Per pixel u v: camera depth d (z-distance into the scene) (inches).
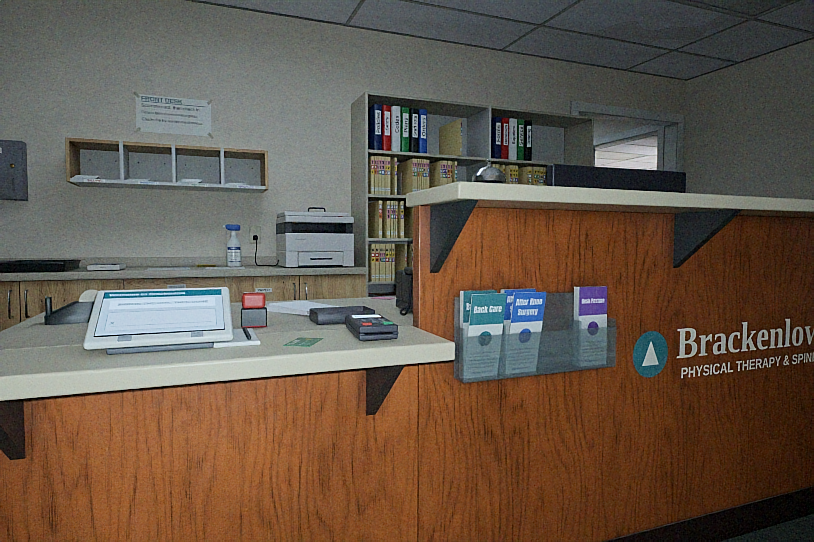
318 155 138.73
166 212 125.87
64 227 118.27
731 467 66.12
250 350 38.30
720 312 63.96
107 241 121.57
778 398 68.82
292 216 119.04
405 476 49.35
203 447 42.51
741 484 66.99
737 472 66.59
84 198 119.43
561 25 139.37
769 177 159.35
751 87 164.03
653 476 61.21
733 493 66.51
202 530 42.81
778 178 156.89
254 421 43.91
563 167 63.34
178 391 41.59
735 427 66.02
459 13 132.25
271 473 44.66
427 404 49.82
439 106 140.64
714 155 176.18
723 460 65.51
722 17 134.28
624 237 57.74
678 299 61.24
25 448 37.97
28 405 37.90
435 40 149.32
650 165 389.52
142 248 124.35
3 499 37.63
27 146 114.93
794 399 70.06
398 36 145.27
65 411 38.78
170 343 37.80
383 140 132.82
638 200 48.00
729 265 64.12
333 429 46.50
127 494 40.61
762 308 66.76
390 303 68.10
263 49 132.21
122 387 33.07
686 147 186.22
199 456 42.43
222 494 43.25
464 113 148.18
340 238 123.38
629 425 59.42
